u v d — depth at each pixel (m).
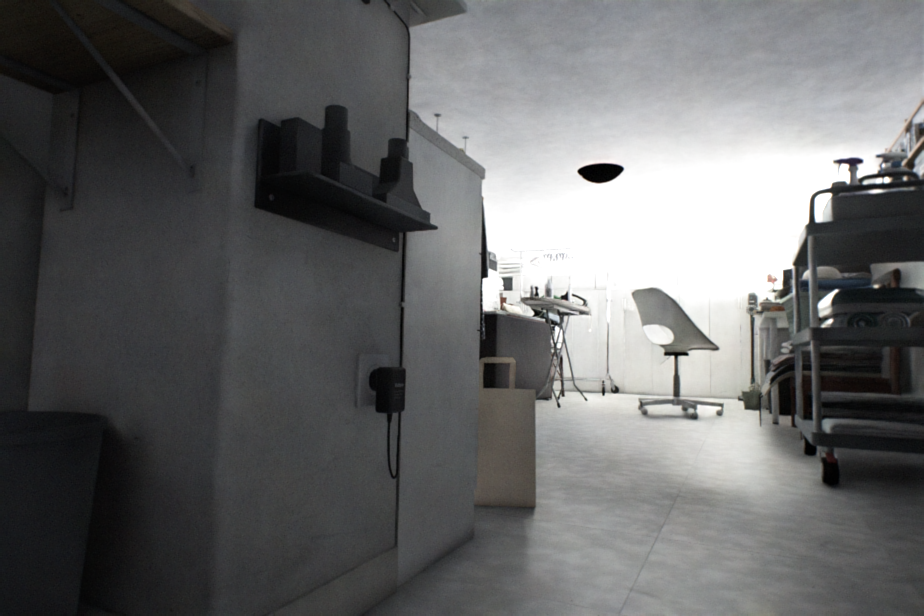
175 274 0.746
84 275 0.828
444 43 3.141
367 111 0.968
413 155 1.101
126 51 0.759
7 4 0.660
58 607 0.619
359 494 0.928
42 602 0.598
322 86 0.864
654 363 6.619
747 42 3.066
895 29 2.918
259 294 0.744
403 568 1.043
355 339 0.926
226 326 0.702
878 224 1.950
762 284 6.212
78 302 0.829
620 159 4.911
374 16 0.991
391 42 1.039
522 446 1.627
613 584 1.059
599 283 6.988
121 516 0.752
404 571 1.045
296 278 0.806
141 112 0.676
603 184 5.628
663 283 6.671
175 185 0.760
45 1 0.652
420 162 1.125
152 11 0.667
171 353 0.737
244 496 0.715
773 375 3.166
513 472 1.612
